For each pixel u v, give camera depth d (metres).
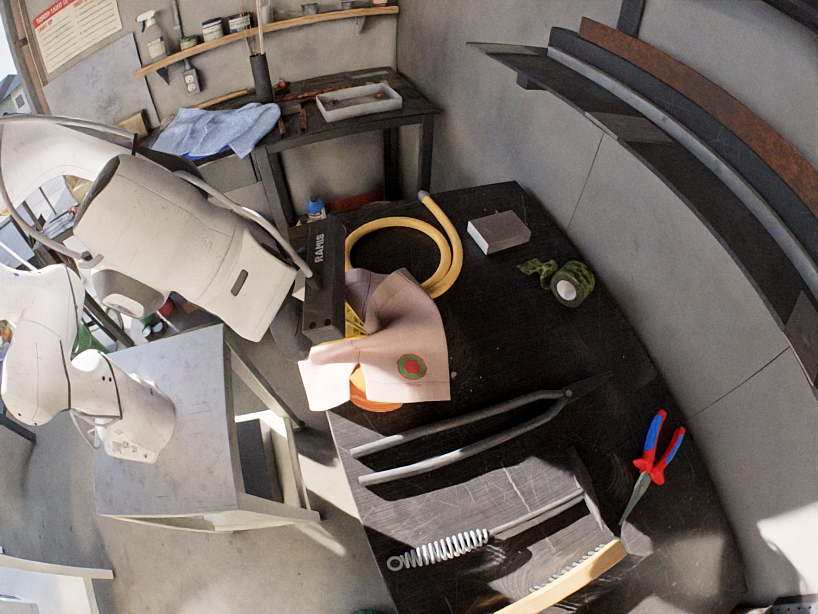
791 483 0.233
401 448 0.444
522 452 0.440
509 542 0.369
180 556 0.950
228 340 0.738
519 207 0.722
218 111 1.062
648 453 0.407
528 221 0.697
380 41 1.188
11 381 0.220
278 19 0.960
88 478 1.048
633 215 0.503
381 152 1.669
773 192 0.209
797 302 0.164
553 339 0.540
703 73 0.267
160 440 0.544
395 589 0.335
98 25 0.583
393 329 0.448
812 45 0.093
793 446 0.242
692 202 0.222
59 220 0.742
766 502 0.275
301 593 0.943
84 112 0.816
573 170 0.611
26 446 1.029
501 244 0.632
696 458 0.410
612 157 0.502
